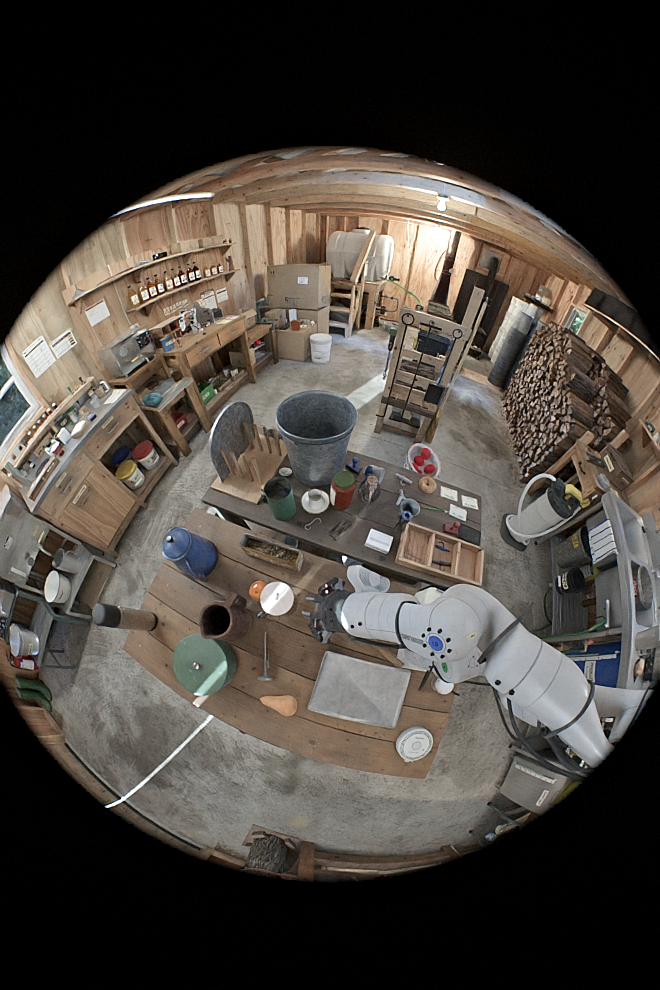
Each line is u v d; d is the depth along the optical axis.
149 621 0.630
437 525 0.938
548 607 1.399
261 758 0.937
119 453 1.579
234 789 0.788
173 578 0.759
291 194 1.050
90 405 1.121
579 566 1.369
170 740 0.905
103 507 1.266
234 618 0.567
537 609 1.399
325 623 0.392
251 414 0.970
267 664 0.648
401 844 0.523
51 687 0.802
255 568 0.799
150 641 0.638
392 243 2.377
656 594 0.526
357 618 0.307
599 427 1.203
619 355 0.924
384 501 0.984
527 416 2.013
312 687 0.619
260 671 0.635
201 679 0.536
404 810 0.725
